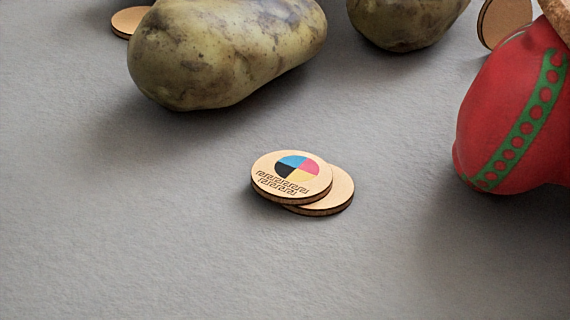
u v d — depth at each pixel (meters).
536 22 0.363
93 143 0.407
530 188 0.364
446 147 0.416
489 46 0.481
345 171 0.398
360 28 0.471
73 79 0.449
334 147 0.412
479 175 0.360
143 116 0.426
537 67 0.344
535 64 0.345
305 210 0.371
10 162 0.394
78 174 0.389
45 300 0.329
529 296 0.341
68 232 0.359
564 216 0.380
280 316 0.328
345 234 0.365
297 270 0.347
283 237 0.362
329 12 0.517
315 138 0.417
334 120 0.430
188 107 0.410
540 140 0.344
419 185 0.392
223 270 0.345
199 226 0.365
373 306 0.333
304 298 0.335
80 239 0.356
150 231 0.361
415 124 0.430
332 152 0.409
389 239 0.364
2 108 0.426
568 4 0.346
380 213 0.376
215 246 0.356
